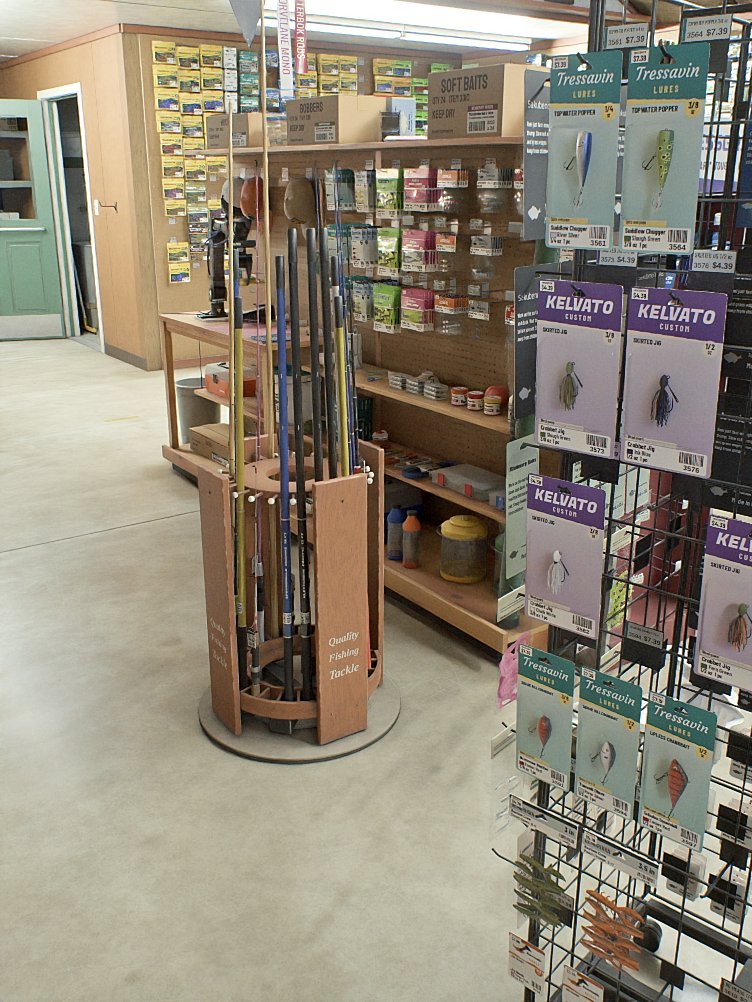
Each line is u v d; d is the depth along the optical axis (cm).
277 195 434.0
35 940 190.4
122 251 733.2
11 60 863.7
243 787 237.9
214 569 245.9
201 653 304.3
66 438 551.0
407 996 177.5
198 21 648.3
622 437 105.9
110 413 608.4
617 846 119.1
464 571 335.6
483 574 329.6
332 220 401.1
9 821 225.4
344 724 253.4
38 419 593.5
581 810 172.2
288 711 248.3
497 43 711.4
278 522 279.8
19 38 730.4
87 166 758.2
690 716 107.9
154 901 200.6
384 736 259.5
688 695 277.0
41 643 310.7
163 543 394.7
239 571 246.9
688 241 95.7
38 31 694.3
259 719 263.6
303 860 212.6
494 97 280.9
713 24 95.8
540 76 114.4
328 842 218.3
